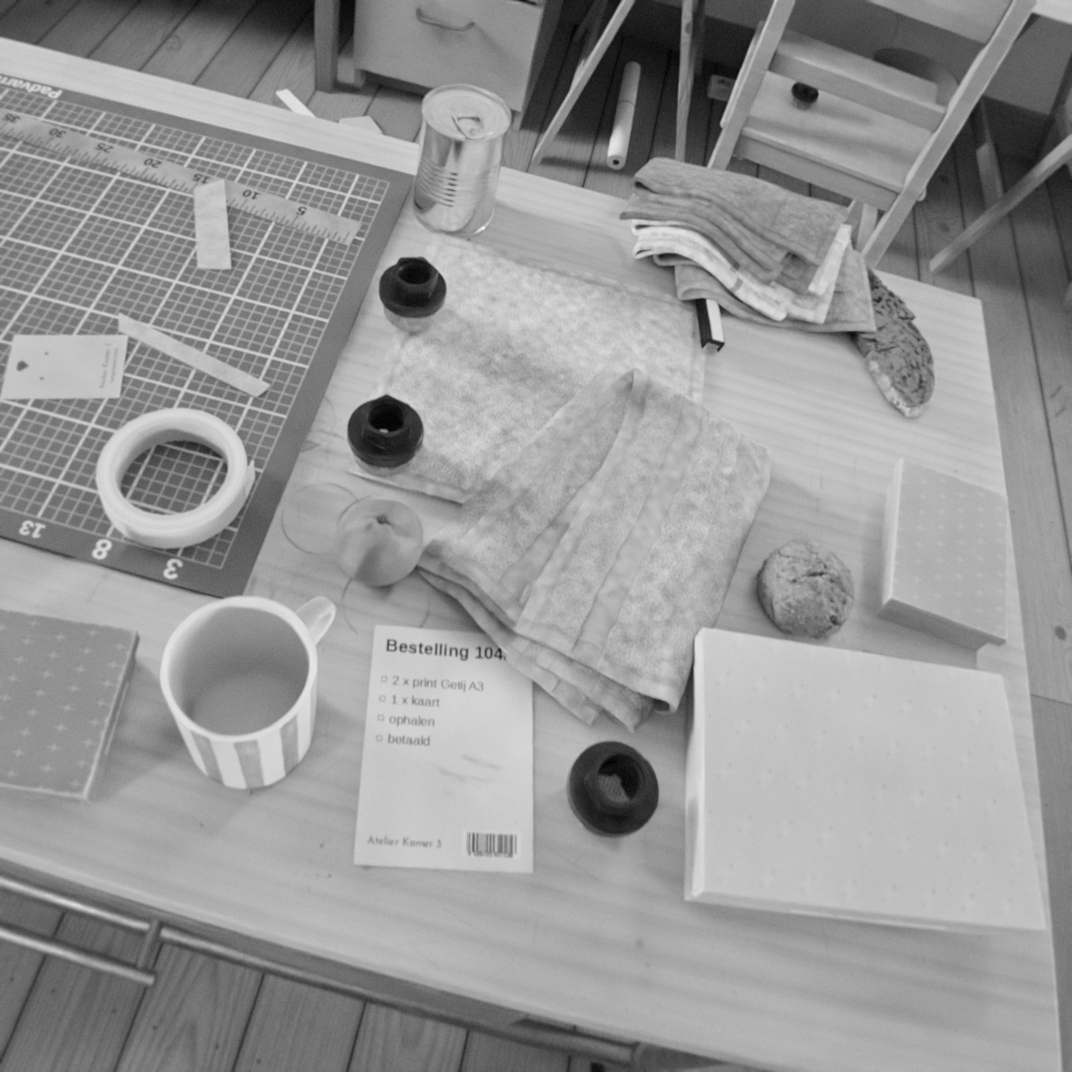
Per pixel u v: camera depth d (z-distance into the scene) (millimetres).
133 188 842
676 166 925
